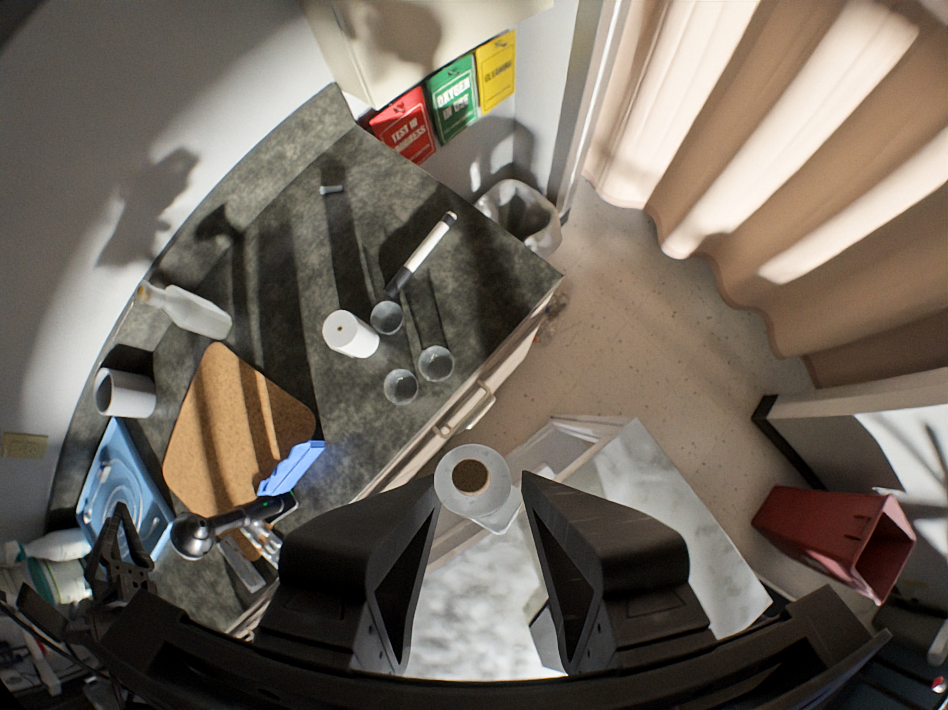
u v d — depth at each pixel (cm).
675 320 138.0
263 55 33.2
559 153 96.5
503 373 95.0
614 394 132.7
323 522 7.2
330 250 49.9
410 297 48.0
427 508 10.7
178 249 41.9
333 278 49.0
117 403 36.9
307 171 53.4
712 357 134.3
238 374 46.1
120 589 12.2
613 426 57.4
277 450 43.7
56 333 27.8
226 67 30.3
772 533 101.6
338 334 39.5
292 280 49.2
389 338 46.9
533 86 79.7
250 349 47.1
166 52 21.7
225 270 50.1
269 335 47.5
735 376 132.3
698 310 138.6
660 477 47.3
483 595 44.3
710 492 122.8
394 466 53.9
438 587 44.7
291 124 44.6
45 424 29.1
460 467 10.4
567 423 90.2
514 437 130.5
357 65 37.5
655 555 6.0
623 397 132.3
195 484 42.5
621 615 5.2
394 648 7.2
